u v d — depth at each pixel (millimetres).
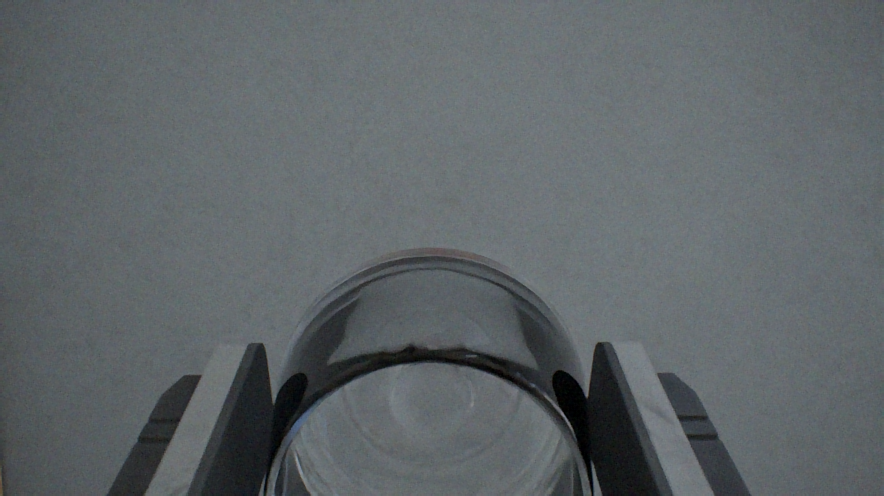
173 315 286
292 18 358
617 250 318
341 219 312
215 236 303
